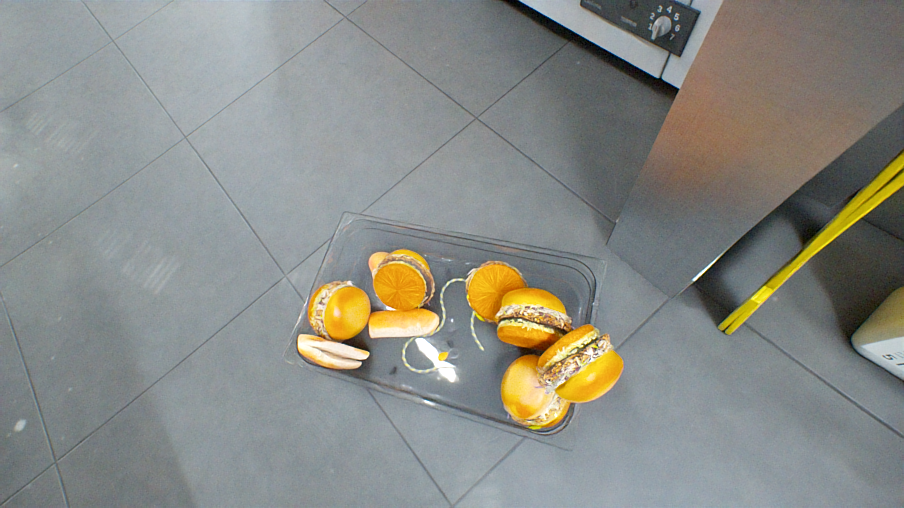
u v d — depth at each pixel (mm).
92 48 1391
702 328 719
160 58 1310
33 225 1130
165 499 785
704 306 732
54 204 1147
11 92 1373
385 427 758
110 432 859
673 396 689
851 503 602
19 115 1321
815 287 712
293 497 742
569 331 618
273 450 781
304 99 1123
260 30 1272
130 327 948
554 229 842
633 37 854
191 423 832
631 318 748
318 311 745
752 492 624
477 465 705
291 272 922
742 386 676
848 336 677
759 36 348
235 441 801
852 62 316
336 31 1203
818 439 634
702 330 718
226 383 851
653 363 713
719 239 544
